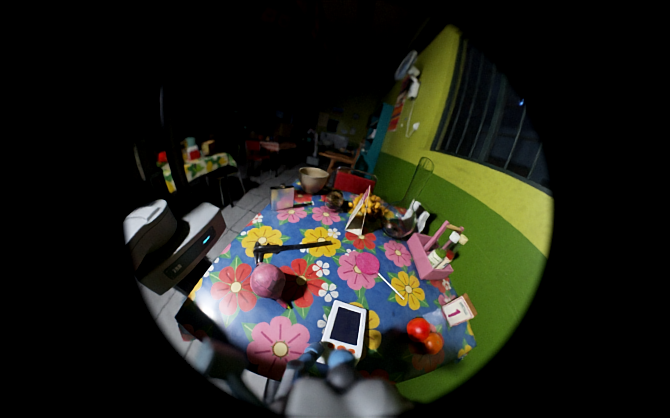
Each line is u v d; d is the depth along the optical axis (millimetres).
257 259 252
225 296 153
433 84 596
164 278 84
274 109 4267
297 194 573
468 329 143
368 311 214
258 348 104
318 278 264
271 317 160
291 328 155
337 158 1704
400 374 92
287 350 118
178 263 124
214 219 247
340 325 167
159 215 100
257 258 254
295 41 1690
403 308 224
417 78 844
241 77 1917
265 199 1679
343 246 372
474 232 321
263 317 154
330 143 4646
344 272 294
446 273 282
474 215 336
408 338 158
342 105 4054
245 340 106
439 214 558
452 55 297
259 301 177
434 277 296
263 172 2521
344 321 176
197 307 103
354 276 290
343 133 4698
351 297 239
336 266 305
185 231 167
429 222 627
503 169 226
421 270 318
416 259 362
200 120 2323
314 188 576
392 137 1550
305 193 600
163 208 114
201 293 128
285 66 3067
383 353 134
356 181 1006
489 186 274
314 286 244
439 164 607
